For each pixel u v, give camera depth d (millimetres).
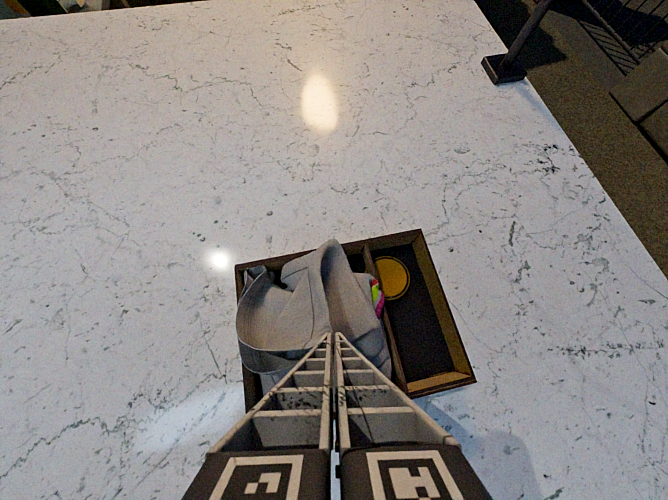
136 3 1830
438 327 283
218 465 56
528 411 260
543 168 368
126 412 252
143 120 382
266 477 52
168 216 327
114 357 269
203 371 266
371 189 349
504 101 413
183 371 266
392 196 346
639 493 239
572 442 252
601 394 267
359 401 89
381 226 330
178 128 378
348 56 442
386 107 403
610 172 1439
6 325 278
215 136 375
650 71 1456
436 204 343
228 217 329
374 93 413
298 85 415
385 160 367
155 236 317
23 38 437
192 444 244
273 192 344
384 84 421
